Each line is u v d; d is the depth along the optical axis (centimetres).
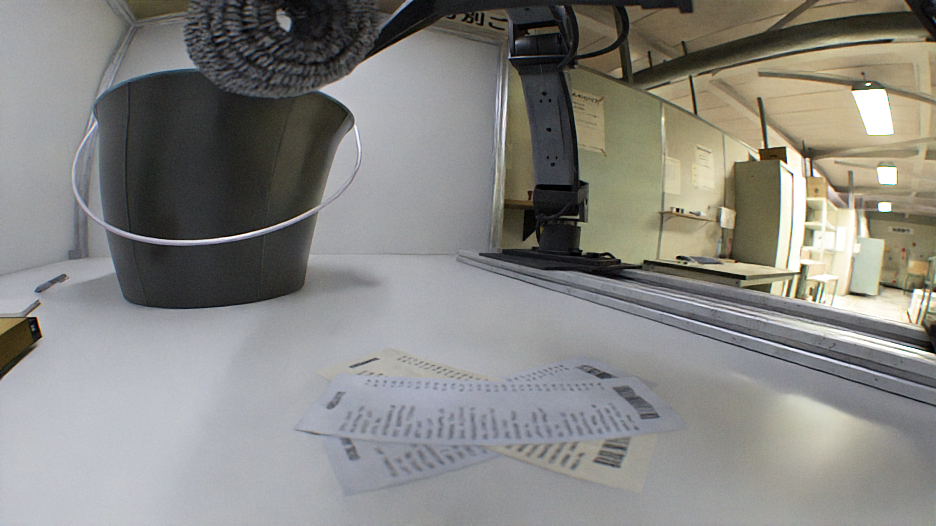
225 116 19.8
